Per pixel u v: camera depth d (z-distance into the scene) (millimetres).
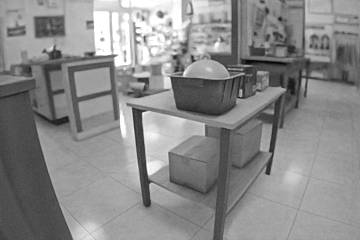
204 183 1115
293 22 4041
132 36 8366
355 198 1217
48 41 4881
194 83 826
